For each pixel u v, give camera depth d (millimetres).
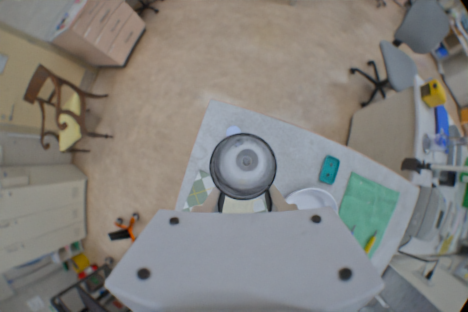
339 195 293
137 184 1249
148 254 56
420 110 271
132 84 1273
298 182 310
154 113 1222
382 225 260
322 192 269
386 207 260
